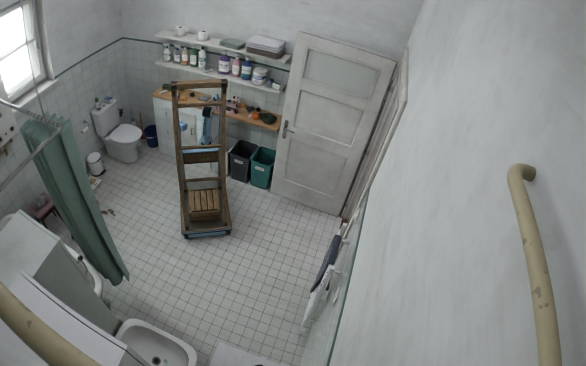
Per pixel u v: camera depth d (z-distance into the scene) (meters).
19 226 1.032
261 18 2.843
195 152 3.081
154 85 3.683
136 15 3.011
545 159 0.337
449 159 0.733
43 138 1.230
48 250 1.021
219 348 1.837
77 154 1.504
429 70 1.303
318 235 3.730
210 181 3.707
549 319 0.198
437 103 1.006
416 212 0.880
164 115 3.628
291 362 2.642
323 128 3.187
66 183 1.508
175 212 3.488
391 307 0.792
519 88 0.447
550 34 0.358
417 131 1.206
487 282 0.394
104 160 3.756
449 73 0.944
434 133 0.942
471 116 0.655
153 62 3.441
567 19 0.309
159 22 3.045
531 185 0.357
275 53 2.850
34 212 2.453
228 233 3.414
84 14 2.424
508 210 0.401
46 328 0.122
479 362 0.330
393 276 0.884
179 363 1.816
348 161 3.358
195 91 3.611
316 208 3.970
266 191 4.028
